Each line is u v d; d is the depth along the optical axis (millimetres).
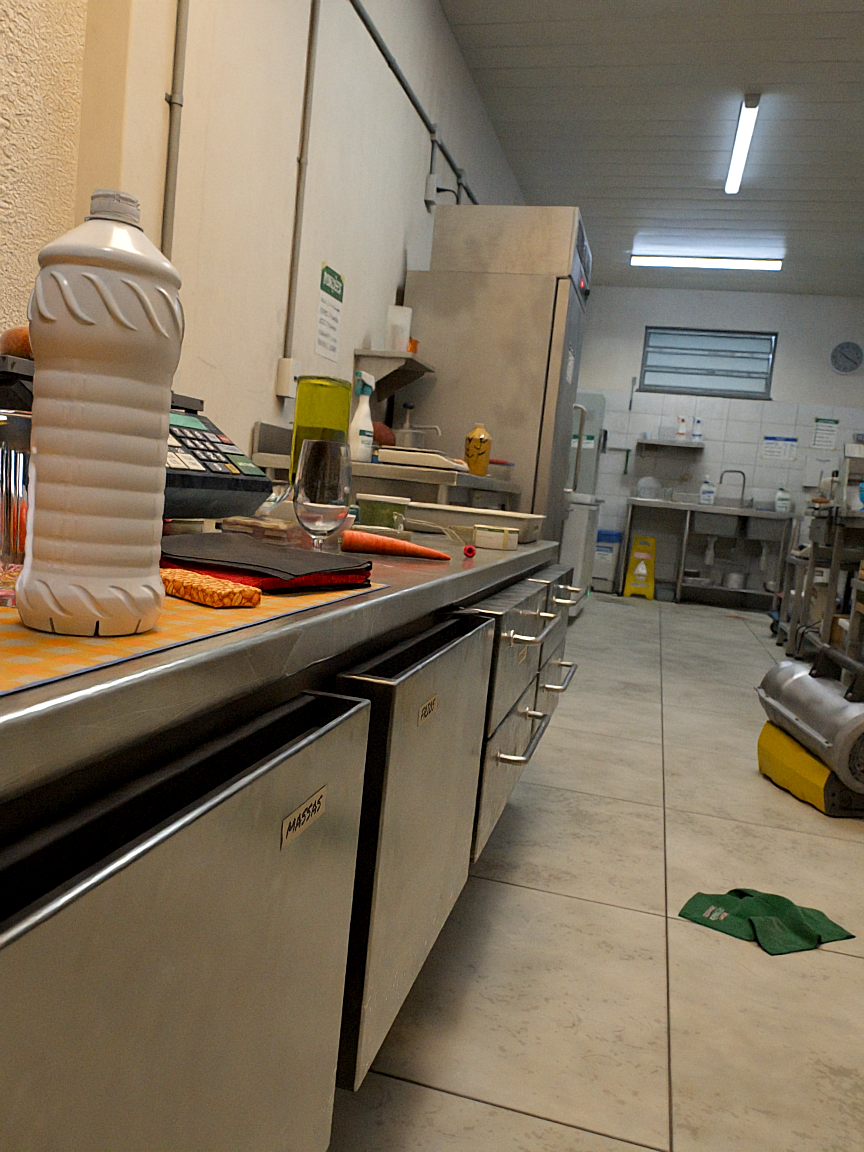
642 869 1937
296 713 615
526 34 3890
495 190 5153
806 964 1588
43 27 1541
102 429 481
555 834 2091
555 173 5515
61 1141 330
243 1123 506
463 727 1023
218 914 440
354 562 851
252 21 2232
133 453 492
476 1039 1274
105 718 404
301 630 624
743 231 6259
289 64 2456
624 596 7858
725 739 3149
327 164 2791
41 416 484
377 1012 787
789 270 7105
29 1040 303
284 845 515
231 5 2126
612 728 3146
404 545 1267
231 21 2135
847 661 2488
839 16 3506
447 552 1477
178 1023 411
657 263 7065
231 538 899
